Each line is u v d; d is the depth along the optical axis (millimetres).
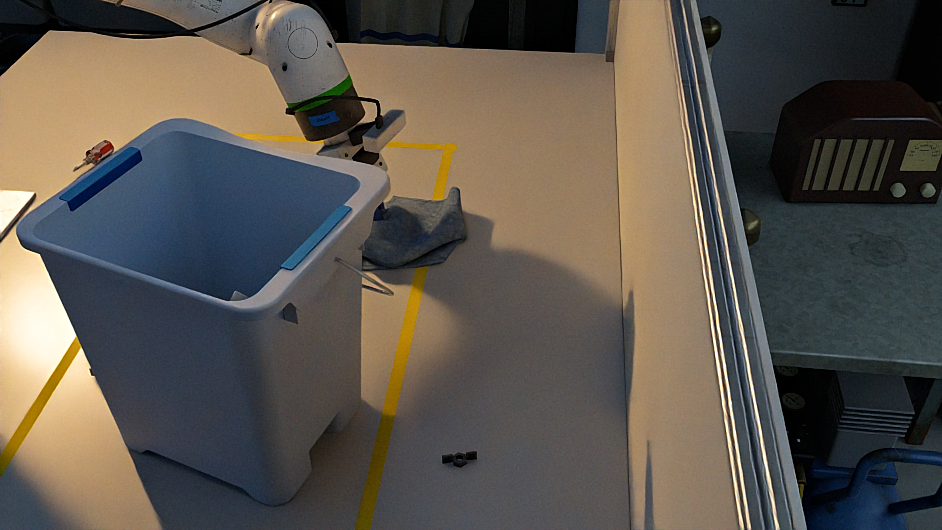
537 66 2007
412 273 1459
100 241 1083
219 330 925
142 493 1131
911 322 1376
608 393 1257
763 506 425
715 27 1657
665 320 891
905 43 2574
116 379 1083
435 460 1169
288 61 1318
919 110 1527
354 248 1013
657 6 1155
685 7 847
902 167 1564
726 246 570
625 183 1491
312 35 1315
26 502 1121
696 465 669
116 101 1894
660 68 1076
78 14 2813
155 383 1048
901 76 3040
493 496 1125
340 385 1154
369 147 1355
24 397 1256
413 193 1631
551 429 1208
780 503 421
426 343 1335
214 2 1372
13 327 1365
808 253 1506
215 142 1127
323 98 1328
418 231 1519
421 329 1358
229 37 1404
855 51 2600
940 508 2080
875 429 1688
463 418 1223
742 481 431
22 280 1449
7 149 1751
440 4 2597
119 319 995
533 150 1741
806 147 1544
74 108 1872
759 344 502
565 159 1716
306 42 1312
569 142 1763
